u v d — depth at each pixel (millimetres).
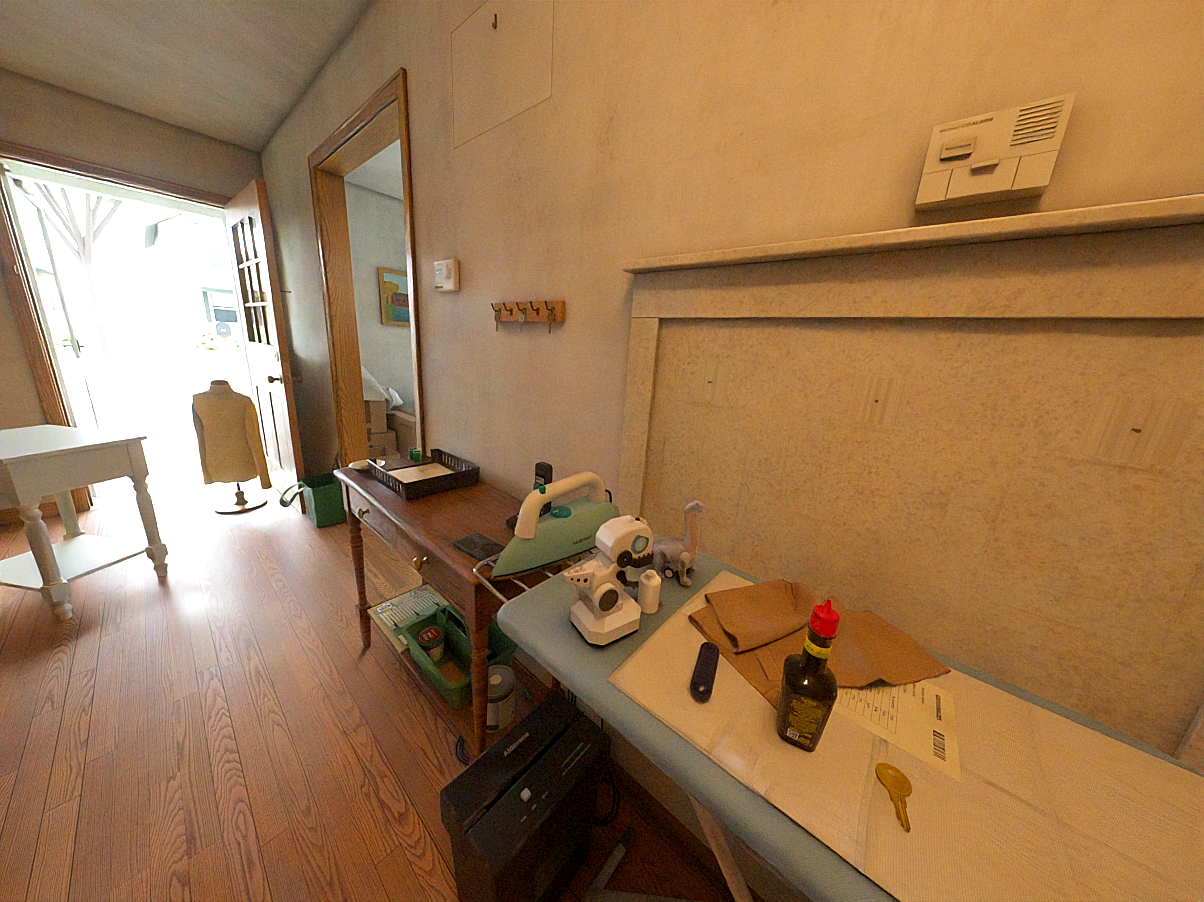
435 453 1456
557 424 1069
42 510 2289
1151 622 434
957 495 527
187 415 5037
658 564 621
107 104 2182
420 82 1264
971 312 482
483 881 653
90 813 954
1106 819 324
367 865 895
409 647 1254
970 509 520
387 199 3329
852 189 568
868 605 617
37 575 1580
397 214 3411
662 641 489
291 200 2369
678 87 714
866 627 534
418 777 1081
